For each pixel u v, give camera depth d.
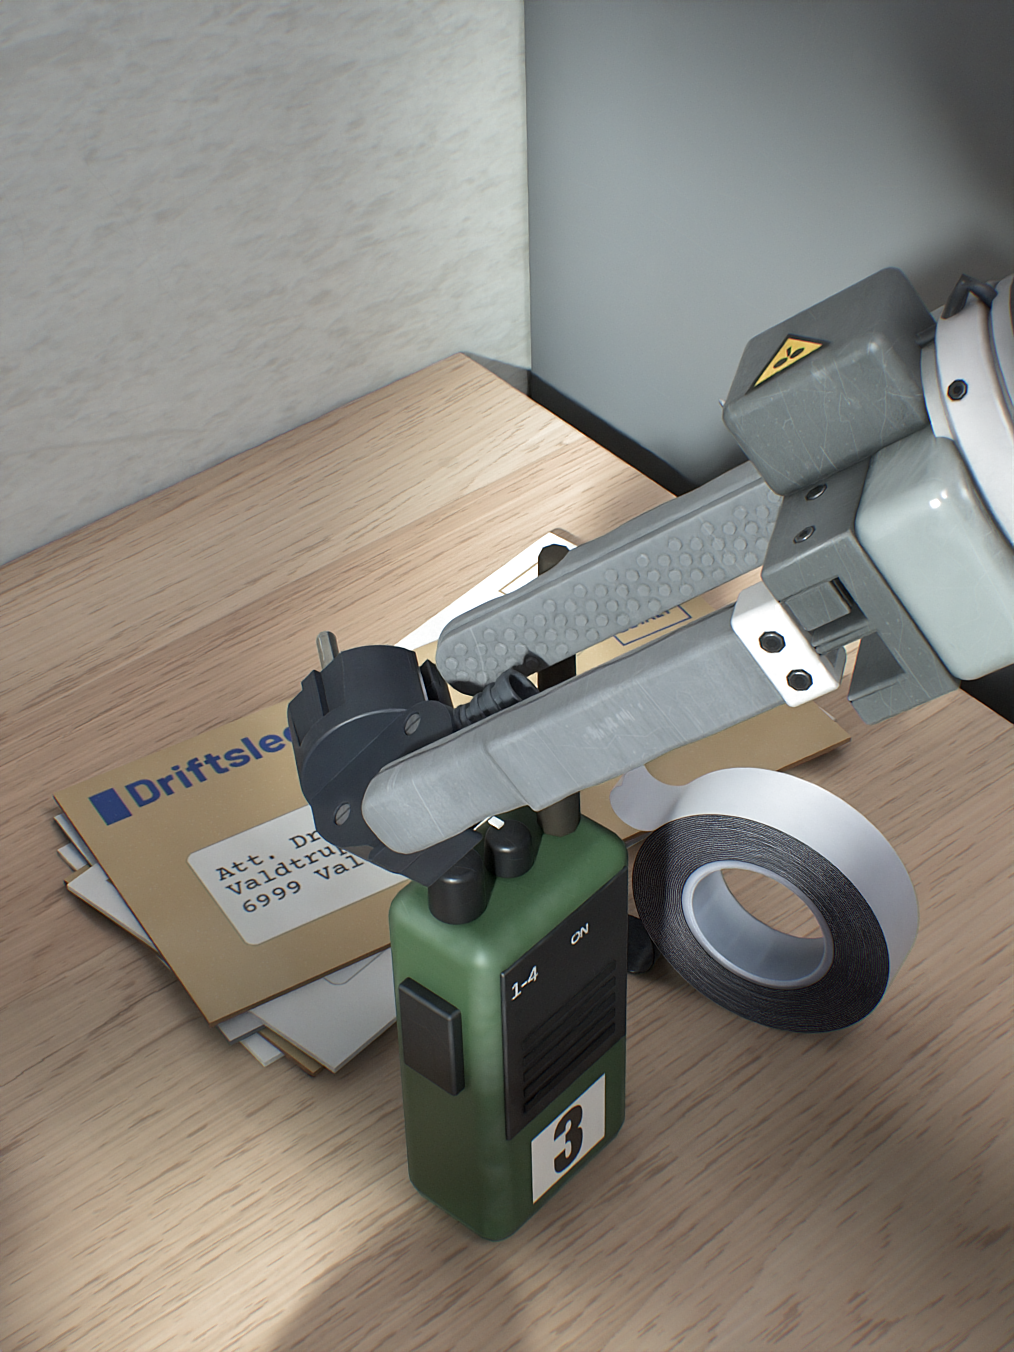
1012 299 0.452
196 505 0.928
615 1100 0.682
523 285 1.011
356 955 0.741
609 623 0.549
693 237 0.909
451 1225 0.677
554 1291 0.660
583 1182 0.687
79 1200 0.687
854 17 0.792
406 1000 0.620
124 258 0.874
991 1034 0.723
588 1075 0.662
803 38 0.815
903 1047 0.721
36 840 0.795
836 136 0.824
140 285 0.885
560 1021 0.634
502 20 0.930
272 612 0.879
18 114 0.815
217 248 0.899
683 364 0.948
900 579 0.449
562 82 0.931
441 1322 0.654
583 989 0.635
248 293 0.919
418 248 0.963
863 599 0.453
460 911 0.599
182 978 0.736
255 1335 0.652
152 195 0.868
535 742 0.496
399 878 0.765
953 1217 0.675
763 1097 0.708
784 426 0.465
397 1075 0.718
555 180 0.962
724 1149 0.695
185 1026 0.734
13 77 0.806
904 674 0.461
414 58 0.912
